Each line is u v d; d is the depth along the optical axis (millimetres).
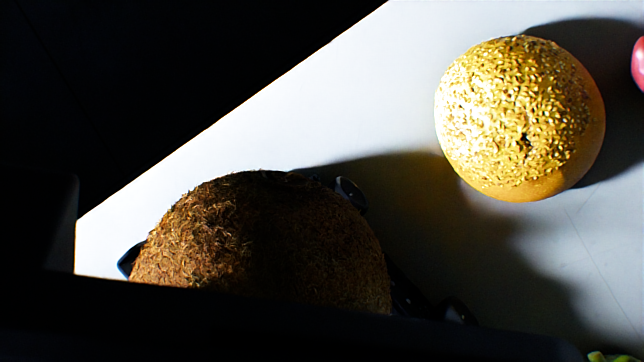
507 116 337
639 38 351
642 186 359
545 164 339
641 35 350
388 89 387
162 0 1394
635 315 369
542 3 360
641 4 348
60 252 59
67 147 1495
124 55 1431
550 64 337
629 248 365
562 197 370
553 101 333
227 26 1365
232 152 416
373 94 390
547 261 377
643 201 360
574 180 350
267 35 1347
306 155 404
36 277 50
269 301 53
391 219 396
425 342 54
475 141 344
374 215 398
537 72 335
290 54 1340
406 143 388
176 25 1393
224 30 1368
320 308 54
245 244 144
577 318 377
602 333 374
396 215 395
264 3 1340
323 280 145
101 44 1442
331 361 53
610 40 354
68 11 1452
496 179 347
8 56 1503
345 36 390
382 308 155
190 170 425
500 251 383
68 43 1461
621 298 369
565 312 378
